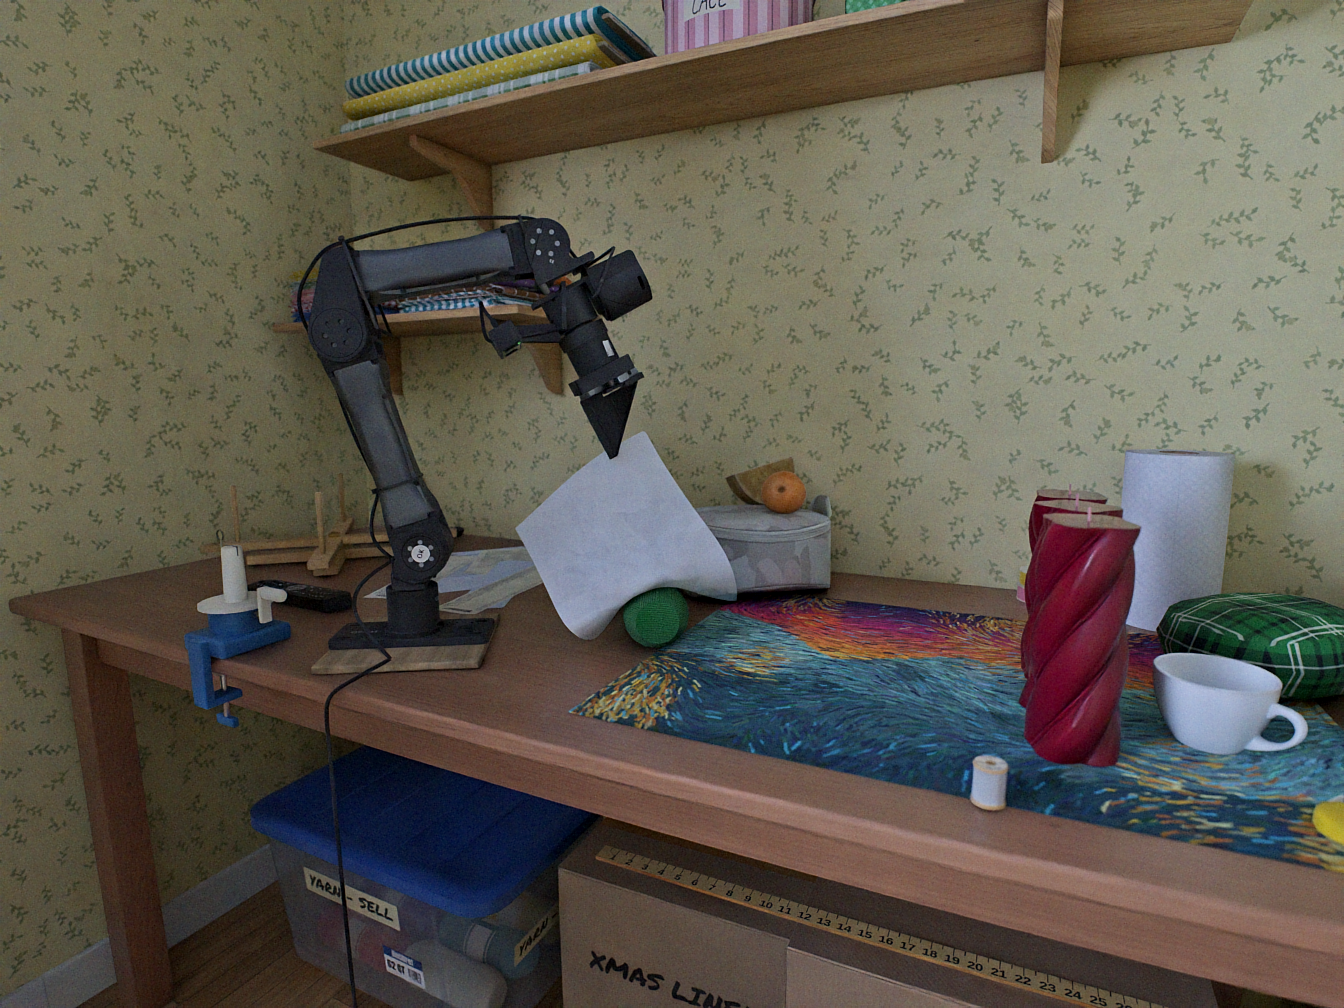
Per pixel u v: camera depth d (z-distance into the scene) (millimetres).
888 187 1154
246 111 1423
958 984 787
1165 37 928
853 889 950
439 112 1217
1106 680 572
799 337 1249
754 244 1262
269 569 1282
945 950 832
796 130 1205
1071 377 1075
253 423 1484
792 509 1088
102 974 1248
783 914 898
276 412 1530
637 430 1411
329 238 1620
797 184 1216
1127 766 580
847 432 1233
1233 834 484
